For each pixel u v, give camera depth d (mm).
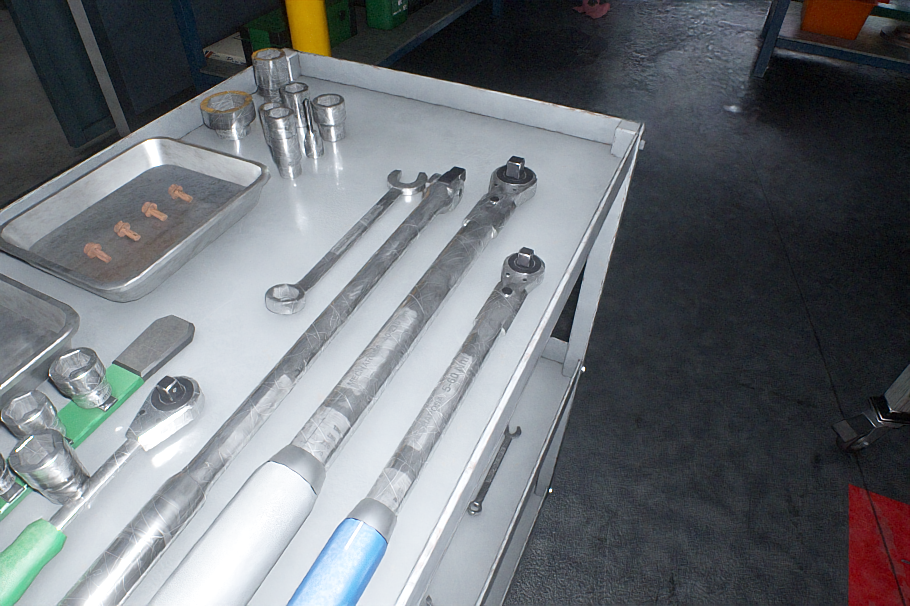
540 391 821
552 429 723
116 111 2173
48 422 318
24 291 386
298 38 1170
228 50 2277
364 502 297
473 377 366
